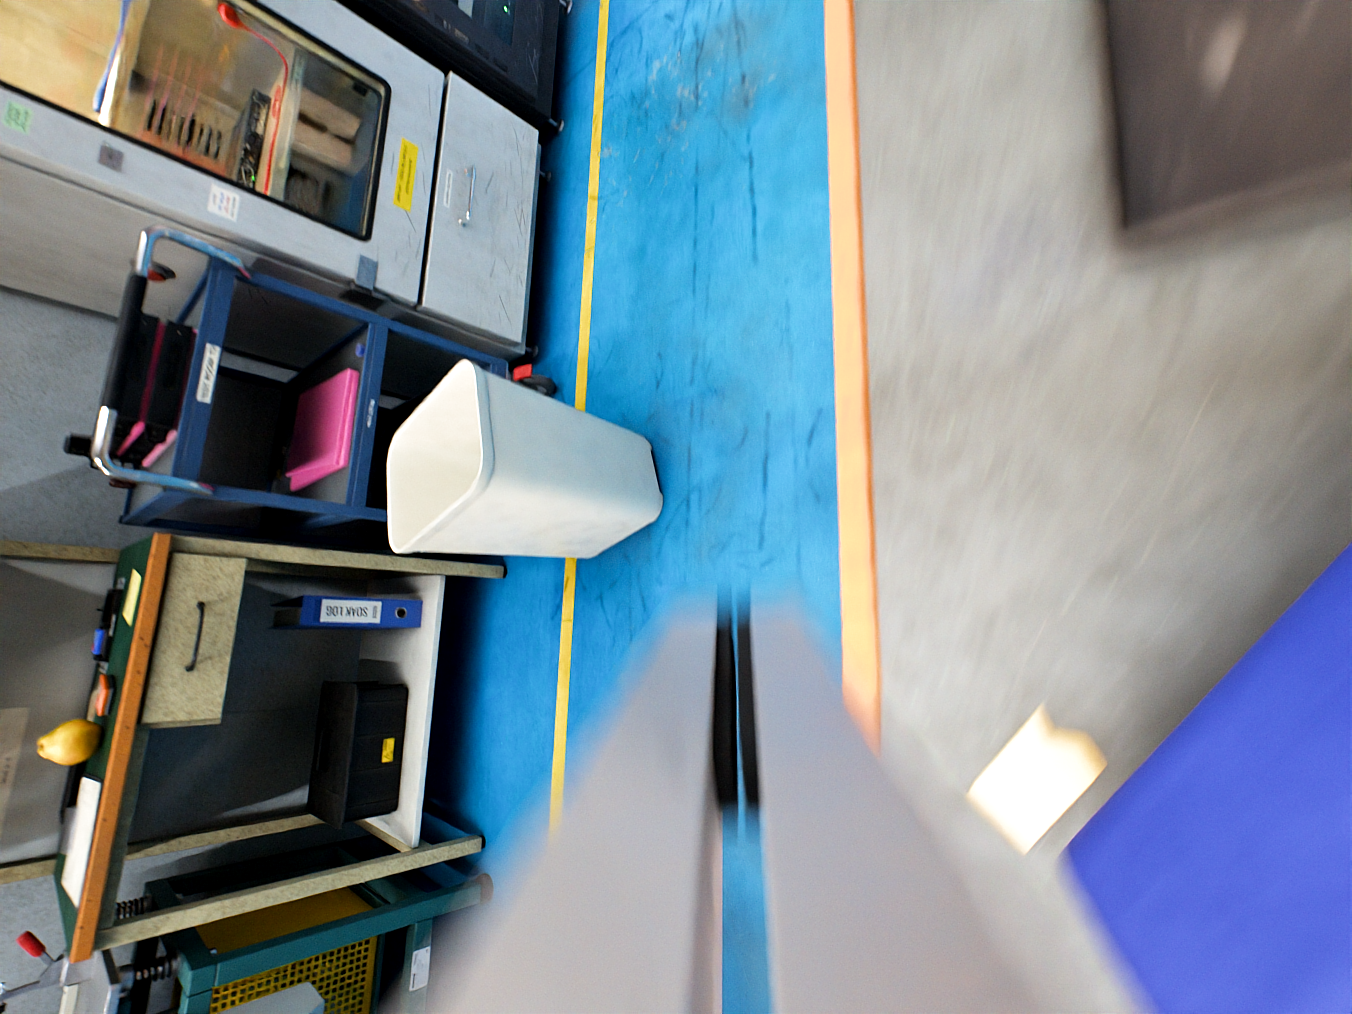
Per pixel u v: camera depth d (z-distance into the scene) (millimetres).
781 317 1342
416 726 1750
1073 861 123
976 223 197
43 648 1575
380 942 1643
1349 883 84
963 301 196
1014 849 162
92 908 1169
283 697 1973
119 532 1742
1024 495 175
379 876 1555
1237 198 151
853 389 218
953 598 183
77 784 1425
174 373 1423
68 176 1192
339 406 1548
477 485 1125
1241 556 142
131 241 1389
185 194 1299
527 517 1295
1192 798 108
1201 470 149
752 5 1575
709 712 65
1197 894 99
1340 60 142
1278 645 109
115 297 1640
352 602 1709
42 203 1266
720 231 1518
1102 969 146
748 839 1186
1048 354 177
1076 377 171
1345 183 134
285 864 1843
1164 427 155
